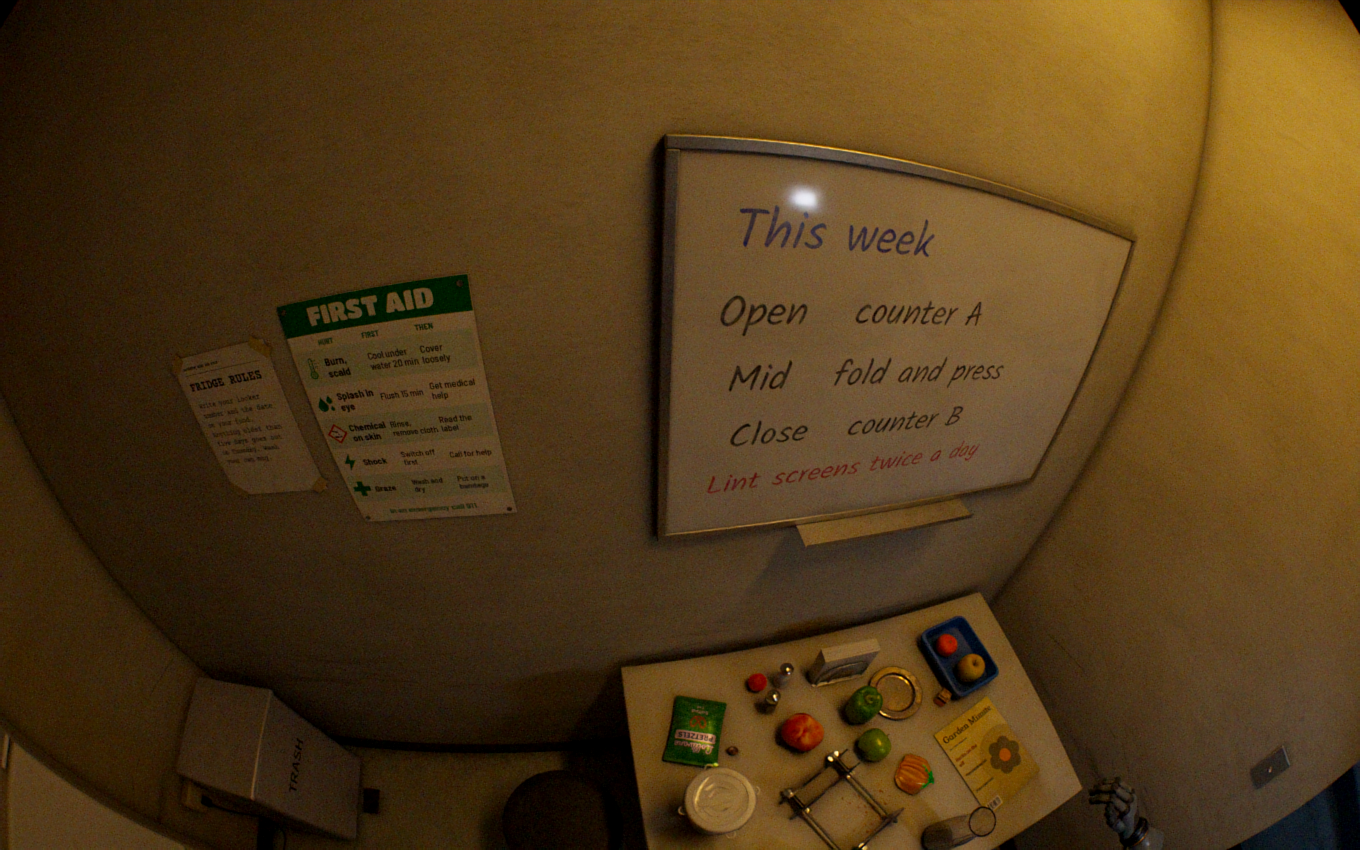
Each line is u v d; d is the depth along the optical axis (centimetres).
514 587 90.0
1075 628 106.1
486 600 91.4
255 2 23.6
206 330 46.4
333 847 106.8
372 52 33.8
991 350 72.3
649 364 65.2
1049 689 112.8
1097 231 59.6
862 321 65.0
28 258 22.1
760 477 80.6
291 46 29.6
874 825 80.5
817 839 79.3
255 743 83.7
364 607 87.9
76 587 52.8
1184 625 68.1
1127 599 88.2
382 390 59.3
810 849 77.6
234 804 89.2
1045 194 56.1
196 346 47.1
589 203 50.6
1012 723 95.6
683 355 63.9
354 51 33.0
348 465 65.5
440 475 70.0
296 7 26.6
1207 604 62.0
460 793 137.4
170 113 26.9
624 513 82.0
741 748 97.4
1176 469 74.8
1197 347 65.8
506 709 127.1
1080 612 104.9
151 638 80.3
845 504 89.5
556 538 83.1
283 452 61.3
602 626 103.5
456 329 56.6
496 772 146.3
